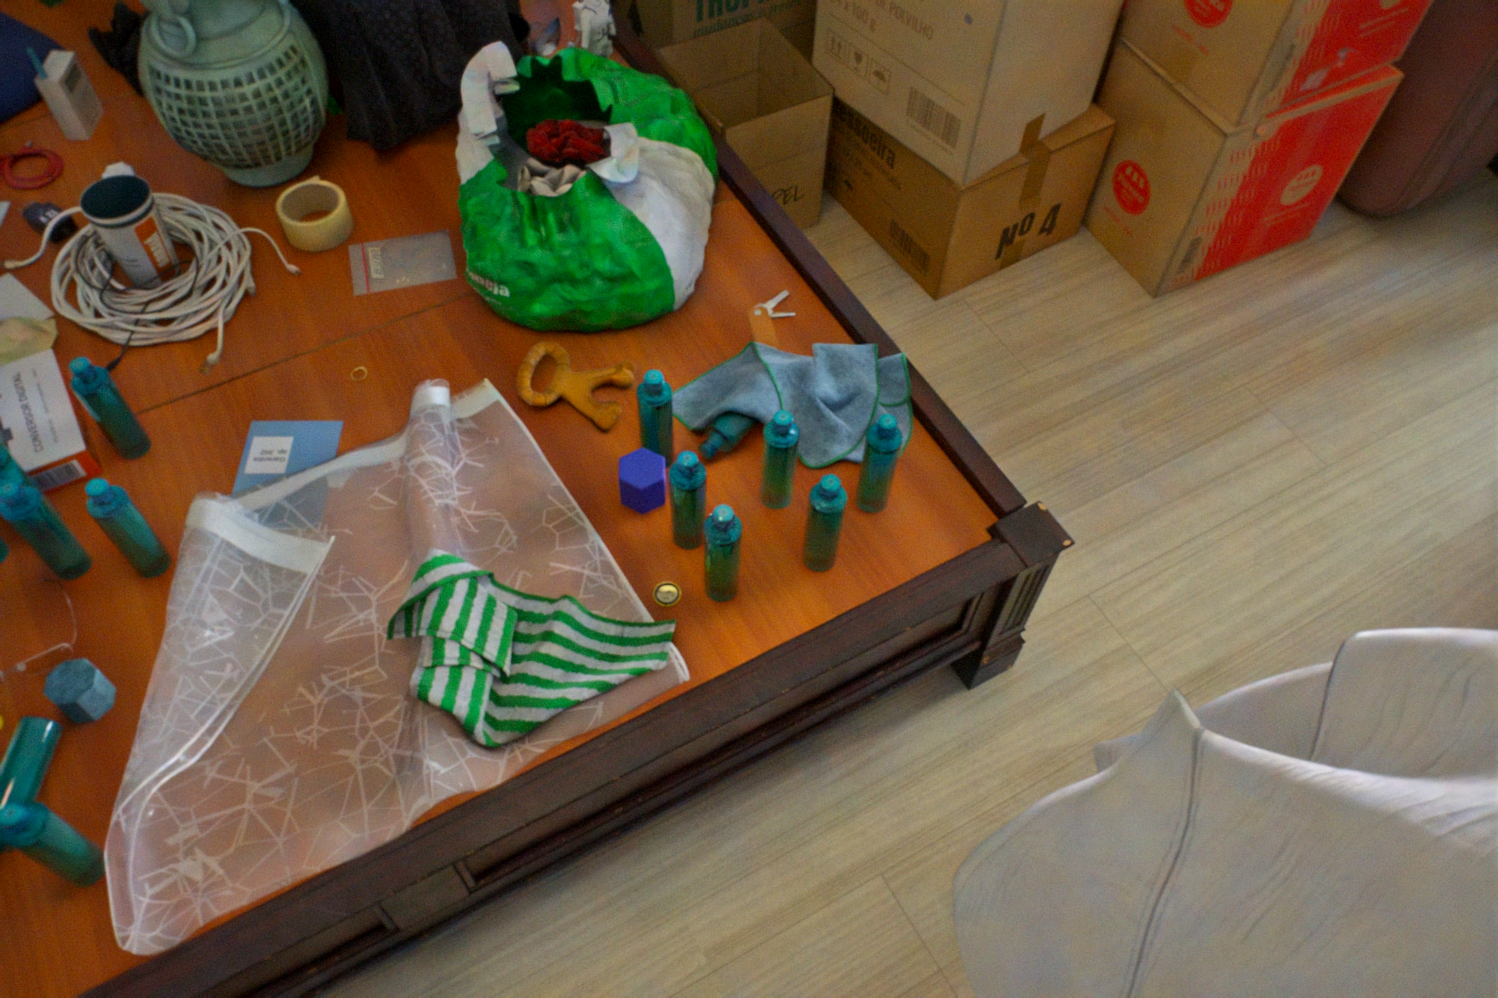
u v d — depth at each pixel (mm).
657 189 1492
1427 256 2138
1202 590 1717
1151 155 1931
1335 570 1743
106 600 1306
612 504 1398
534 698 1215
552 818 1270
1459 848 366
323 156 1742
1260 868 420
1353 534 1781
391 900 1181
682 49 1984
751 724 1367
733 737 1369
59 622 1288
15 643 1272
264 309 1563
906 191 1965
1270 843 422
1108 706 1607
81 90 1722
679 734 1213
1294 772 434
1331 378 1962
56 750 1204
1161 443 1872
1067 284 2072
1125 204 2033
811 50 2158
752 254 1648
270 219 1662
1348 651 506
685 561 1355
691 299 1595
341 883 1117
